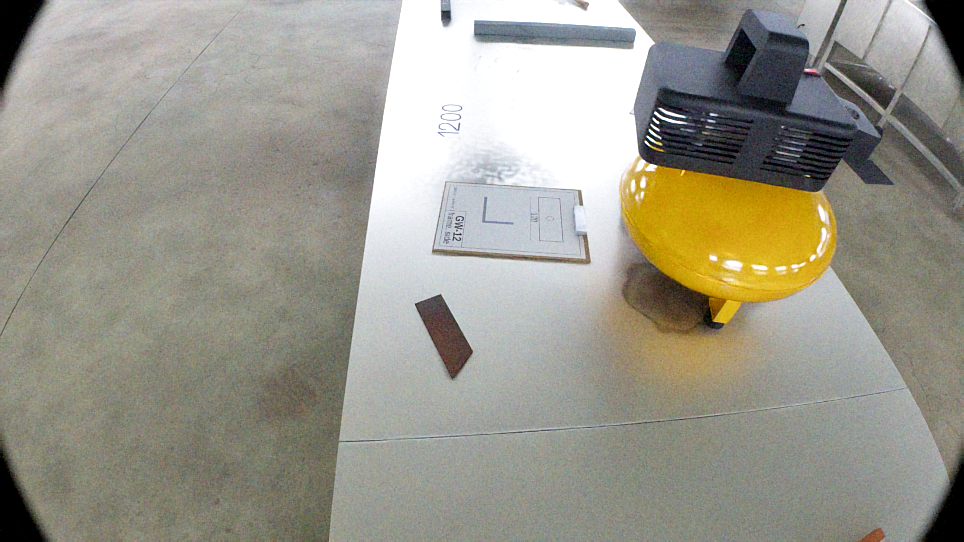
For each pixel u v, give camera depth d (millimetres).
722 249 650
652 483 591
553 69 1416
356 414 645
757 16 561
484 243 879
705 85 587
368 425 635
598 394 678
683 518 560
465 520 556
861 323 778
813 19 3370
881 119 2848
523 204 961
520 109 1238
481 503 571
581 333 751
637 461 611
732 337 753
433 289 804
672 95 570
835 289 833
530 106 1251
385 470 594
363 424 636
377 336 735
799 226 647
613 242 898
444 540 540
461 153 1088
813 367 715
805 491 579
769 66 542
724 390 686
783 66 538
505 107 1242
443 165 1053
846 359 725
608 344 738
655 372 705
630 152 1114
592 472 600
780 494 578
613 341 742
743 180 680
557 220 930
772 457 613
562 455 615
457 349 717
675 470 603
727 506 569
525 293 804
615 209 966
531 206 958
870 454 611
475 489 582
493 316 769
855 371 709
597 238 904
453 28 1628
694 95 566
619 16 1794
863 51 2891
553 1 1885
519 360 713
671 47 671
